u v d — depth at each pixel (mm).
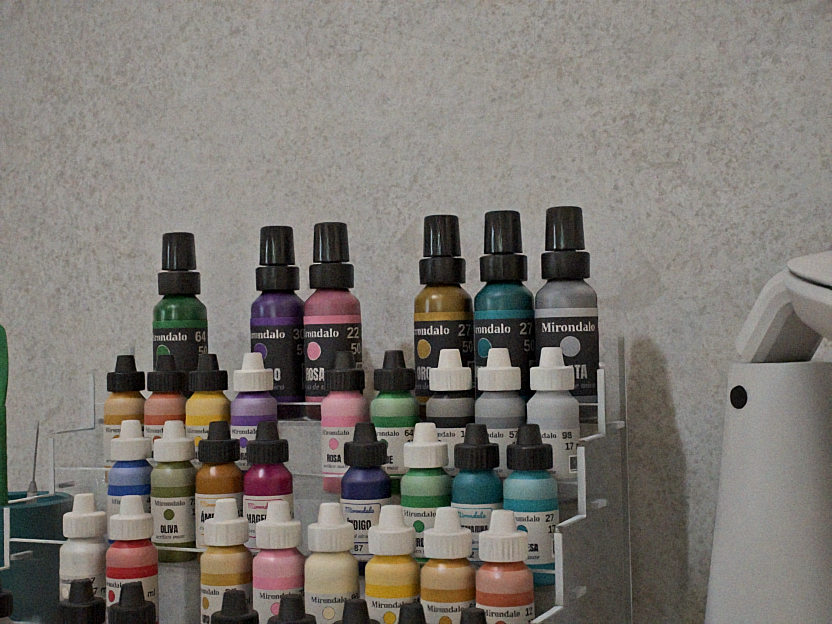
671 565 684
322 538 569
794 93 659
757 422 546
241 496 645
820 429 541
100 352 848
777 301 538
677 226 684
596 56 704
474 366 671
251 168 799
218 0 810
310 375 691
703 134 679
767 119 665
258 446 628
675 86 685
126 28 841
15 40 881
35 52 873
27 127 876
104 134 848
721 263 674
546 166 716
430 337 659
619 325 697
